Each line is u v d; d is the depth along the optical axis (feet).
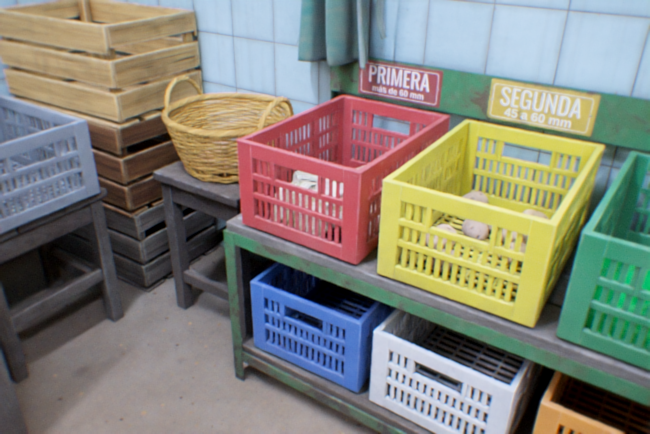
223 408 4.537
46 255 5.761
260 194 3.852
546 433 3.324
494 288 3.373
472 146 4.209
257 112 5.335
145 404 4.564
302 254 3.816
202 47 5.653
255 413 4.496
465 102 4.219
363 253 3.633
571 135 3.887
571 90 3.775
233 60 5.492
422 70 4.302
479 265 3.102
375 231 3.739
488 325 3.196
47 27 5.045
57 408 4.517
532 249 2.884
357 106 4.645
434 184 3.912
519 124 4.057
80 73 5.056
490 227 3.907
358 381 4.116
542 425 3.318
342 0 4.279
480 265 3.101
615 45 3.637
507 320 3.158
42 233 4.570
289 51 5.081
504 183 4.200
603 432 3.109
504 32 3.987
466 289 3.212
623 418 4.013
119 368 4.921
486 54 4.116
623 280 2.699
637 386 2.832
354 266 3.625
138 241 5.651
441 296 3.350
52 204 4.438
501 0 3.916
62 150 4.807
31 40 5.244
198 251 5.605
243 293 5.023
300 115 4.236
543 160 4.184
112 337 5.278
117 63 4.870
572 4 3.683
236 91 5.628
